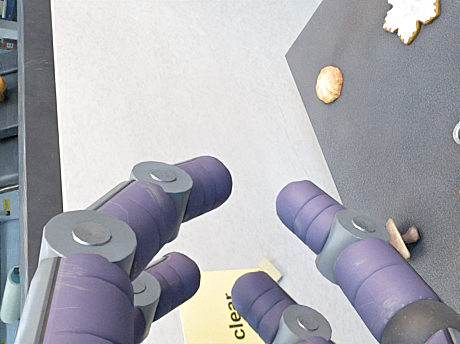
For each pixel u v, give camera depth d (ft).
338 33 2.474
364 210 2.258
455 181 1.838
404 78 2.079
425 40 1.989
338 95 2.439
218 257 2.122
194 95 2.630
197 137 2.467
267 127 2.743
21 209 2.081
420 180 1.982
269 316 0.591
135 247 0.368
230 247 2.178
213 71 2.813
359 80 2.324
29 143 2.108
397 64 2.117
